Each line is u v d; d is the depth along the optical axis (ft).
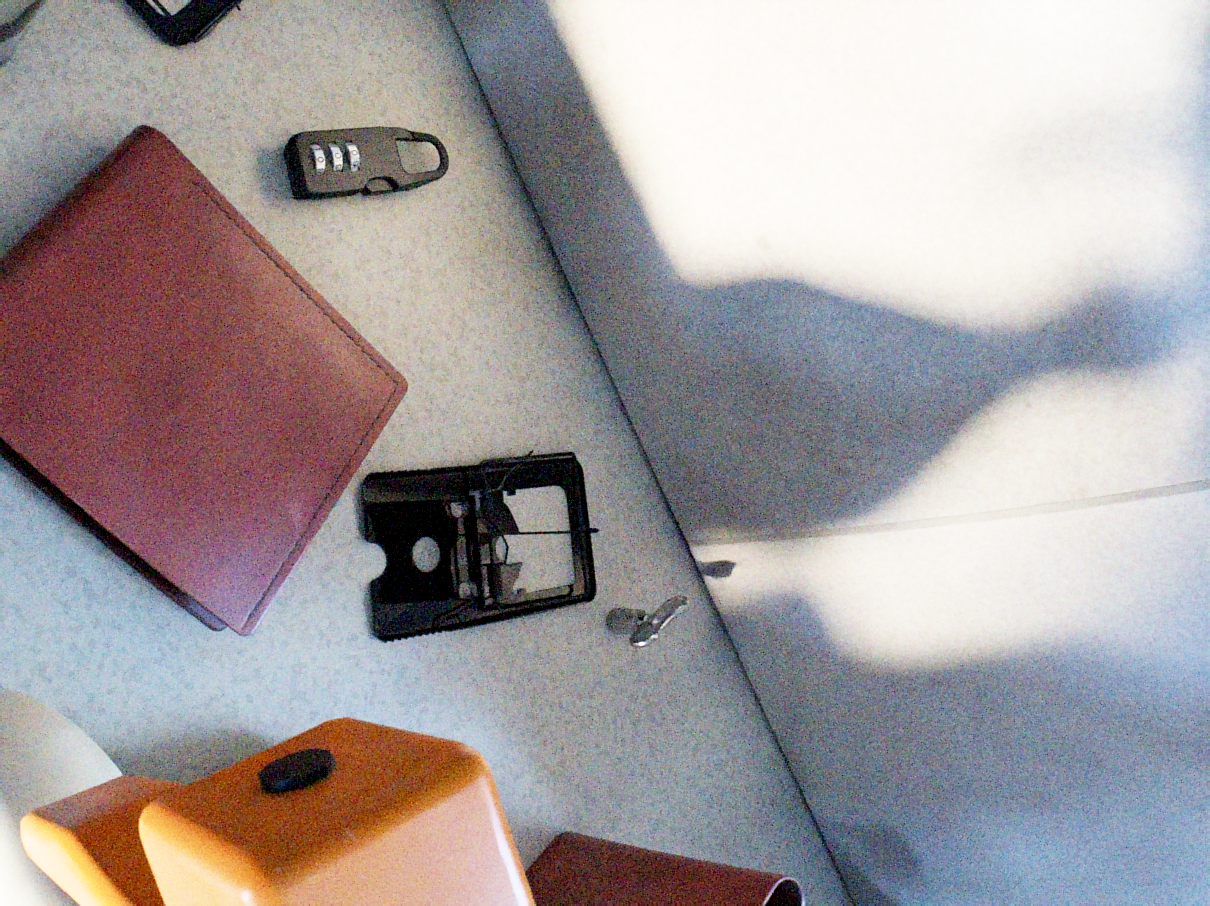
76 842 0.222
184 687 0.823
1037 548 0.992
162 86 1.010
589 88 1.211
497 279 1.249
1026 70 0.882
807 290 1.095
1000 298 0.954
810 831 1.311
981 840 1.132
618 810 1.100
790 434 1.161
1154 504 0.898
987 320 0.969
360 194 1.146
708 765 1.222
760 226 1.111
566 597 1.138
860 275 1.048
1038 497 0.978
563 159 1.268
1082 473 0.941
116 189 0.873
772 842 1.252
